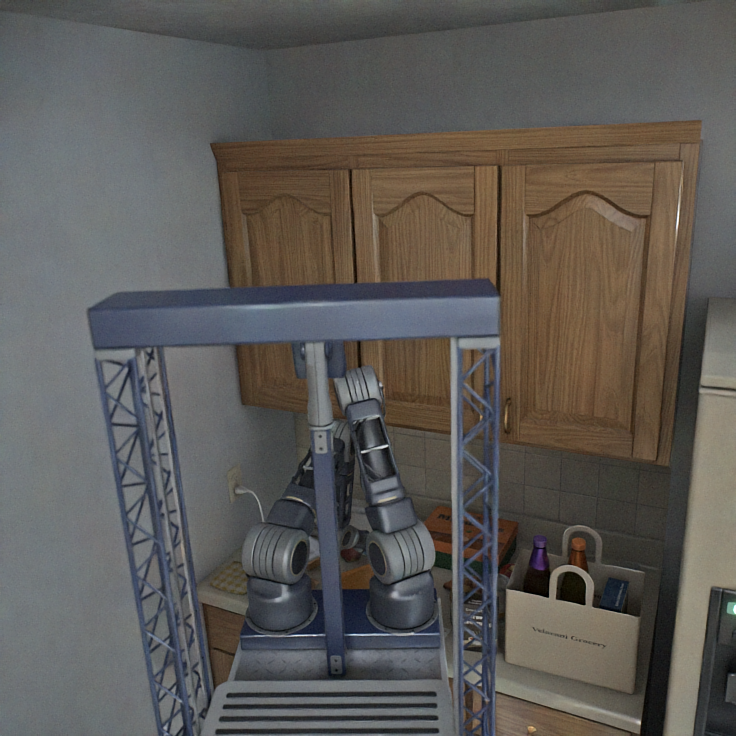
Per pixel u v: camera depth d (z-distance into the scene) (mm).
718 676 1411
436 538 2124
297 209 1920
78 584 1696
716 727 1445
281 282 2009
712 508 1211
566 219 1616
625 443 1708
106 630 1795
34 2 1319
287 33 1847
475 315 960
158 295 1047
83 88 1573
